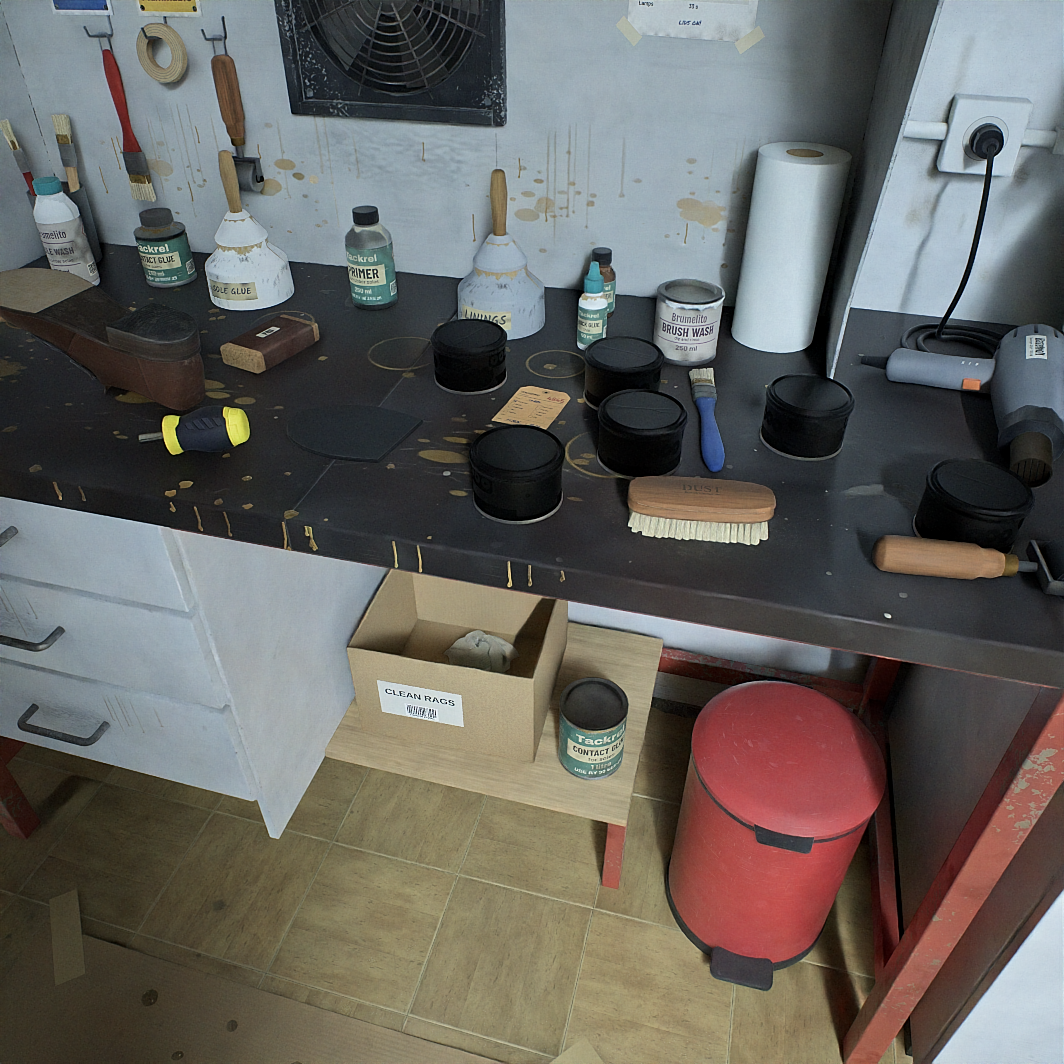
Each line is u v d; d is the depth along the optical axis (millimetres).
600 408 830
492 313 1052
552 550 740
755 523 741
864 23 929
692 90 1015
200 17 1112
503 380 982
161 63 1163
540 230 1168
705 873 1245
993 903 958
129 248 1349
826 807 1101
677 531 749
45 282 958
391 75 1153
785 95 992
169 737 1146
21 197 1262
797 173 921
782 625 696
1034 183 1041
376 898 1422
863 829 1151
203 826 1530
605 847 1368
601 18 994
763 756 1151
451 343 943
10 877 1446
